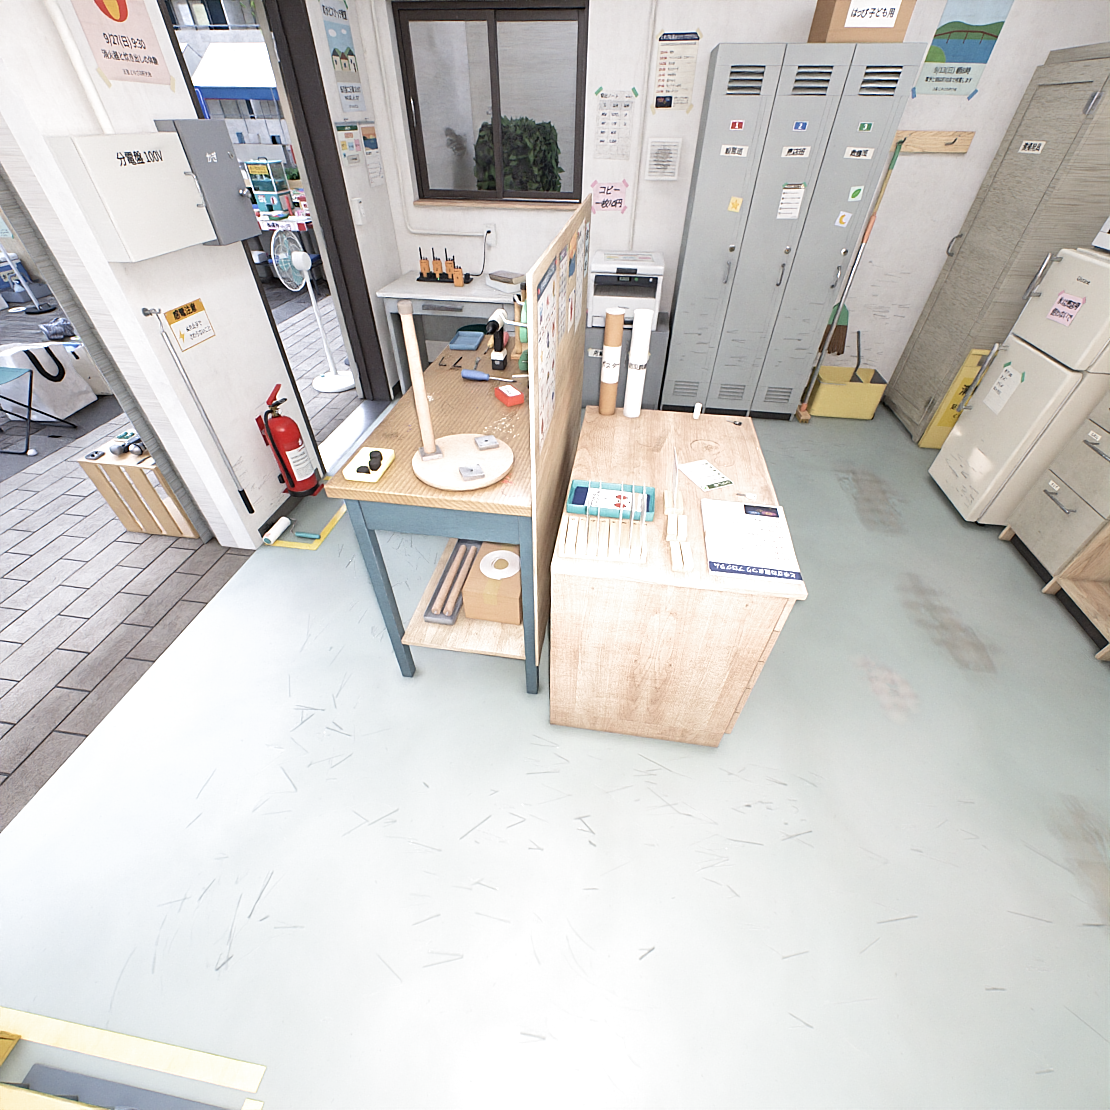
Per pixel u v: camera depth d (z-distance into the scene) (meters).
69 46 1.373
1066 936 1.280
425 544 2.413
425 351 3.841
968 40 2.456
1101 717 1.747
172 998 1.177
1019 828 1.473
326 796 1.525
